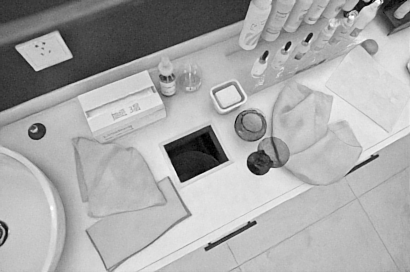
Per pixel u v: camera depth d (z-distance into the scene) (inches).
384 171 67.31
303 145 30.15
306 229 61.77
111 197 27.93
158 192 27.68
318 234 61.67
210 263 58.10
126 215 27.58
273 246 60.14
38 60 23.19
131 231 27.17
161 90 30.36
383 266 60.77
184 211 28.08
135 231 27.19
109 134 27.82
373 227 63.12
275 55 30.58
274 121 31.03
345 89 33.99
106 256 26.28
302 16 28.96
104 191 27.77
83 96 27.81
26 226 25.76
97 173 28.43
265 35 30.17
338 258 60.51
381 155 68.46
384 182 66.49
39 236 25.53
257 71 30.02
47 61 23.80
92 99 27.80
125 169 28.24
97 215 27.00
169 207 28.08
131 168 28.22
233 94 30.73
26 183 26.65
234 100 30.53
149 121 29.51
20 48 21.23
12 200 26.28
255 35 27.91
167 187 28.27
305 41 29.65
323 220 62.66
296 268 59.22
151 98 28.36
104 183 27.96
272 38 30.29
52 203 22.60
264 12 25.07
